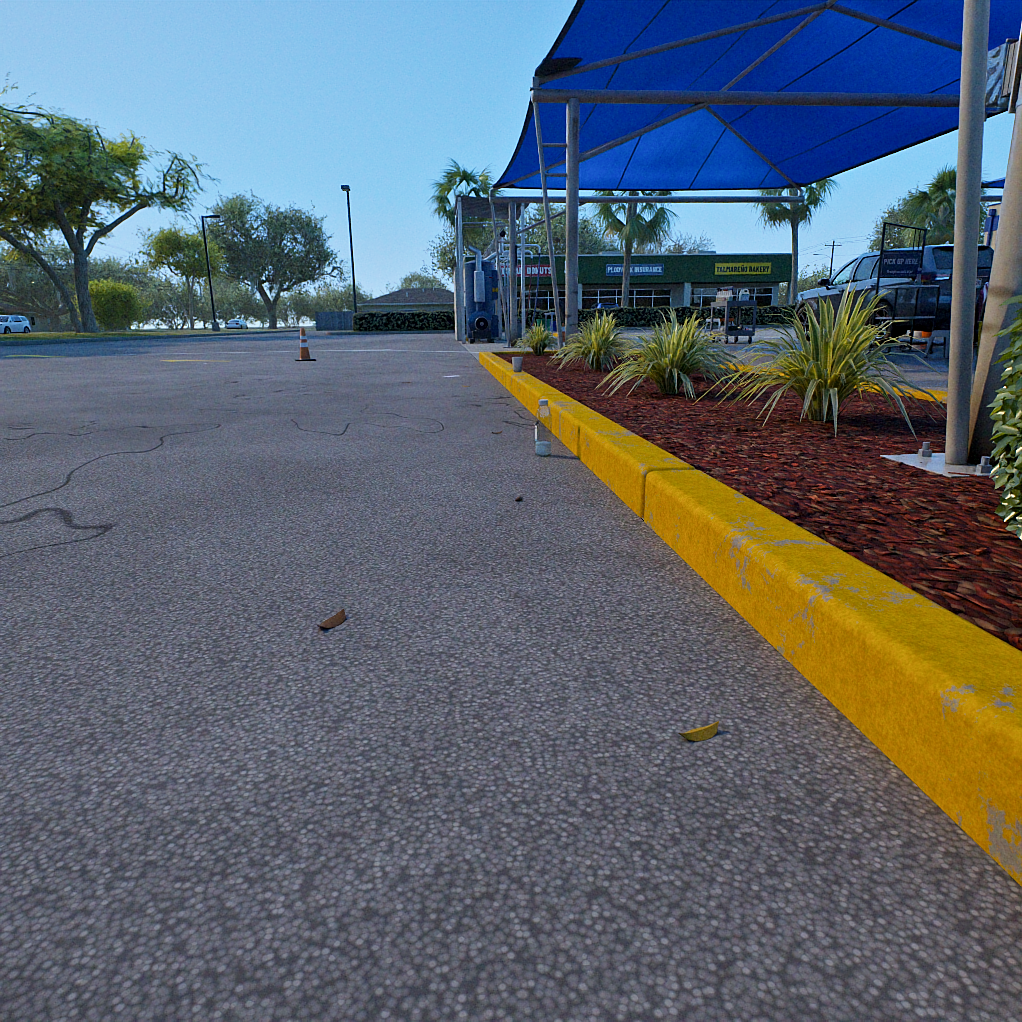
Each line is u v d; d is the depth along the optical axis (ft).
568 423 9.240
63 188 99.610
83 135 98.178
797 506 5.072
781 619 3.501
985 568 3.721
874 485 5.552
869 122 33.011
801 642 3.310
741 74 31.138
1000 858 2.143
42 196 100.334
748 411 10.185
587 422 8.588
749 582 3.858
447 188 118.236
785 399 11.581
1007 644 2.650
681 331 12.117
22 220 106.036
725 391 12.011
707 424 9.004
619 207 115.407
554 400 11.044
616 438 7.388
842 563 3.531
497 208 57.868
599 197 45.117
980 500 5.069
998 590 3.426
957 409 6.150
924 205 133.402
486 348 46.027
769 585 3.618
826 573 3.397
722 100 24.756
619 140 24.846
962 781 2.291
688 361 12.496
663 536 5.363
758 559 3.750
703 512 4.579
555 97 24.226
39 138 96.095
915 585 3.521
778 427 8.699
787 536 3.982
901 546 4.120
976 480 5.728
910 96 25.264
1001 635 2.970
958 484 5.625
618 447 6.881
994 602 3.294
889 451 7.101
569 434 9.198
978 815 2.226
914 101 25.336
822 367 8.700
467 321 62.162
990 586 3.475
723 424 8.970
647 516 5.769
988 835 2.187
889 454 6.785
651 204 115.637
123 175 119.054
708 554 4.449
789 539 3.927
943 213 129.230
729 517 4.381
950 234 127.826
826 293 47.427
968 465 6.247
